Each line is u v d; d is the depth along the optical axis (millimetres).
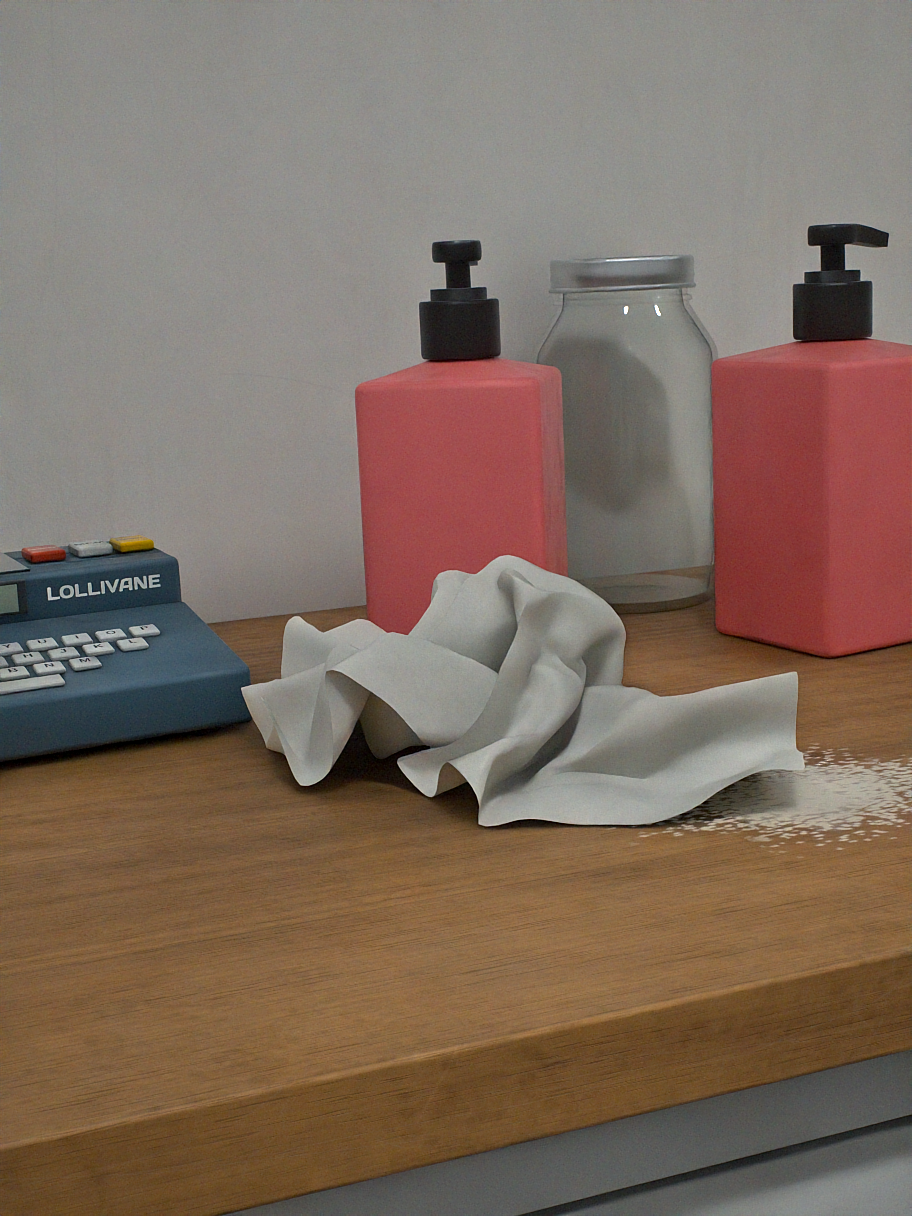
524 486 703
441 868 499
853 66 961
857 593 733
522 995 410
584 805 535
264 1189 373
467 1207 415
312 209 862
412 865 503
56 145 813
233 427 866
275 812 559
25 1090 372
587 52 902
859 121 968
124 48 817
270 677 748
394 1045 386
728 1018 410
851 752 596
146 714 638
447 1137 387
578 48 900
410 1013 402
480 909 466
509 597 590
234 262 852
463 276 726
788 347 752
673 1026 405
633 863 496
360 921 461
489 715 562
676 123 928
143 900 484
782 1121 446
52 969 438
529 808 534
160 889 492
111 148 822
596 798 537
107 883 499
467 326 718
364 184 870
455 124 882
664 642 782
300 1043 389
